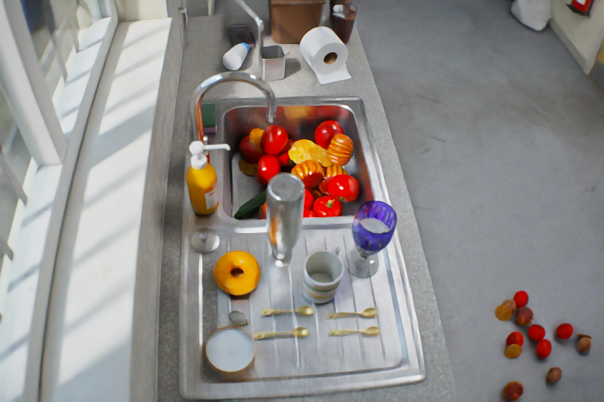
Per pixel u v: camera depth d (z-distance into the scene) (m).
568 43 3.387
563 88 3.055
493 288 2.082
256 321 1.005
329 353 0.968
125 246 0.802
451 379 0.932
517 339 1.849
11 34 0.593
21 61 0.636
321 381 0.925
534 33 3.489
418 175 2.464
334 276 1.047
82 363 0.672
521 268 2.149
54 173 0.822
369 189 1.243
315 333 0.994
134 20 1.222
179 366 0.927
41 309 0.692
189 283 1.042
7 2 0.558
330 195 1.406
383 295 1.053
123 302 0.740
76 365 0.669
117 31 1.188
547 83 3.067
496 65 3.127
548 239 2.256
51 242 0.761
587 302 2.036
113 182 0.883
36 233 0.743
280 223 0.922
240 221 1.146
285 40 1.563
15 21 0.593
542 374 1.823
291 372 0.941
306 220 1.156
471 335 1.942
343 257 1.107
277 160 1.397
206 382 0.912
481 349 1.902
